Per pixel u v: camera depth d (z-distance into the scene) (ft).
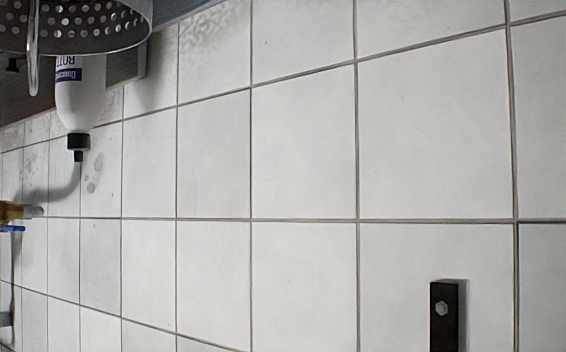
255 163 2.061
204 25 2.334
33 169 3.715
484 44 1.429
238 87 2.151
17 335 3.868
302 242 1.873
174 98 2.473
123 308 2.733
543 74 1.314
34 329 3.618
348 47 1.763
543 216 1.302
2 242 4.162
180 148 2.420
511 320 1.345
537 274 1.305
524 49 1.350
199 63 2.346
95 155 3.021
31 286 3.674
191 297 2.318
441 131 1.514
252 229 2.057
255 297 2.030
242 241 2.095
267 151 2.016
